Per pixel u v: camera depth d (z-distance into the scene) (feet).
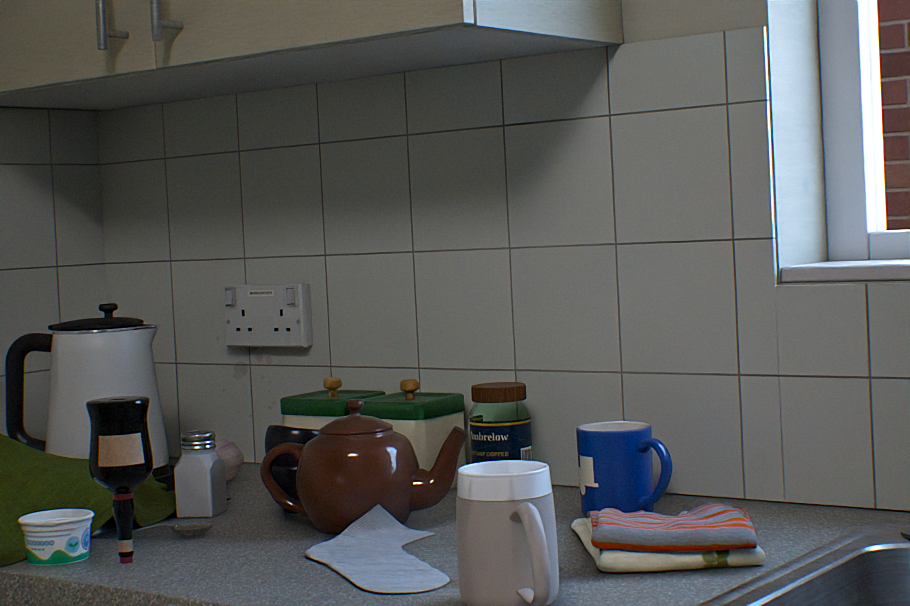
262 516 5.737
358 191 6.631
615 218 5.867
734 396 5.602
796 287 5.436
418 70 6.404
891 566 4.703
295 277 6.877
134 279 7.520
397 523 5.298
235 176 7.071
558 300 6.041
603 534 4.510
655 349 5.790
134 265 7.515
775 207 5.497
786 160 5.572
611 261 5.887
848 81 5.754
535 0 5.355
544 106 6.036
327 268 6.760
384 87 6.517
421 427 5.984
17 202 7.226
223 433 7.200
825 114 5.815
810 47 5.765
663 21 5.731
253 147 6.994
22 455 5.543
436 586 4.446
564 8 5.503
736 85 5.537
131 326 6.487
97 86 6.432
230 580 4.688
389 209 6.533
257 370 7.047
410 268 6.480
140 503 5.830
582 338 5.982
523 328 6.147
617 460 5.321
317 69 6.186
